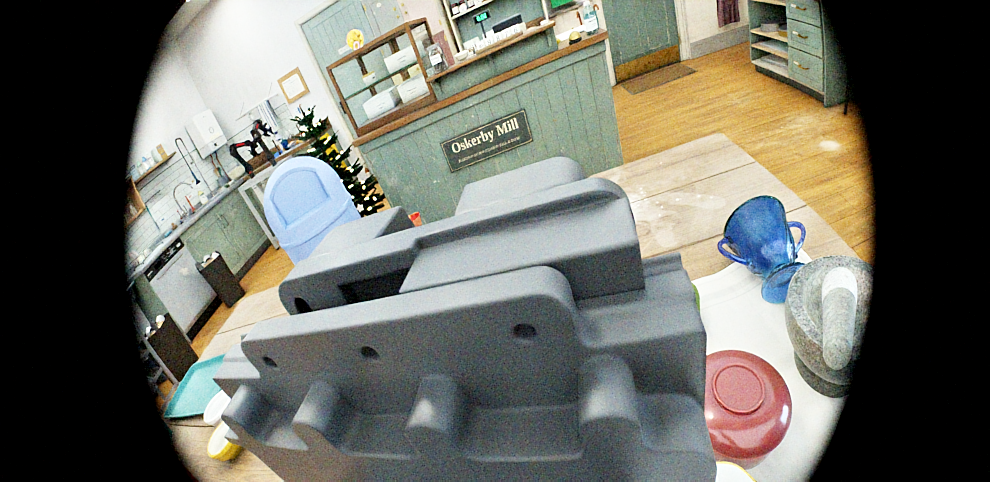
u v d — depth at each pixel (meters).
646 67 3.997
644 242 0.667
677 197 0.731
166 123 3.779
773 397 0.294
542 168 0.051
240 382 0.052
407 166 2.361
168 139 3.792
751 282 0.500
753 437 0.281
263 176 3.825
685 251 0.606
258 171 4.225
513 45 1.968
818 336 0.309
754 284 0.495
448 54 3.562
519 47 1.971
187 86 4.173
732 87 2.899
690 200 0.706
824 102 2.100
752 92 2.689
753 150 2.092
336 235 0.063
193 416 0.778
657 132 2.779
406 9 3.369
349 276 0.050
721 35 3.695
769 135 2.143
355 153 4.715
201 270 3.213
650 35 3.838
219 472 0.596
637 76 4.057
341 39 4.023
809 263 0.376
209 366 0.946
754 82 2.815
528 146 2.247
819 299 0.366
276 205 1.684
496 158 2.299
